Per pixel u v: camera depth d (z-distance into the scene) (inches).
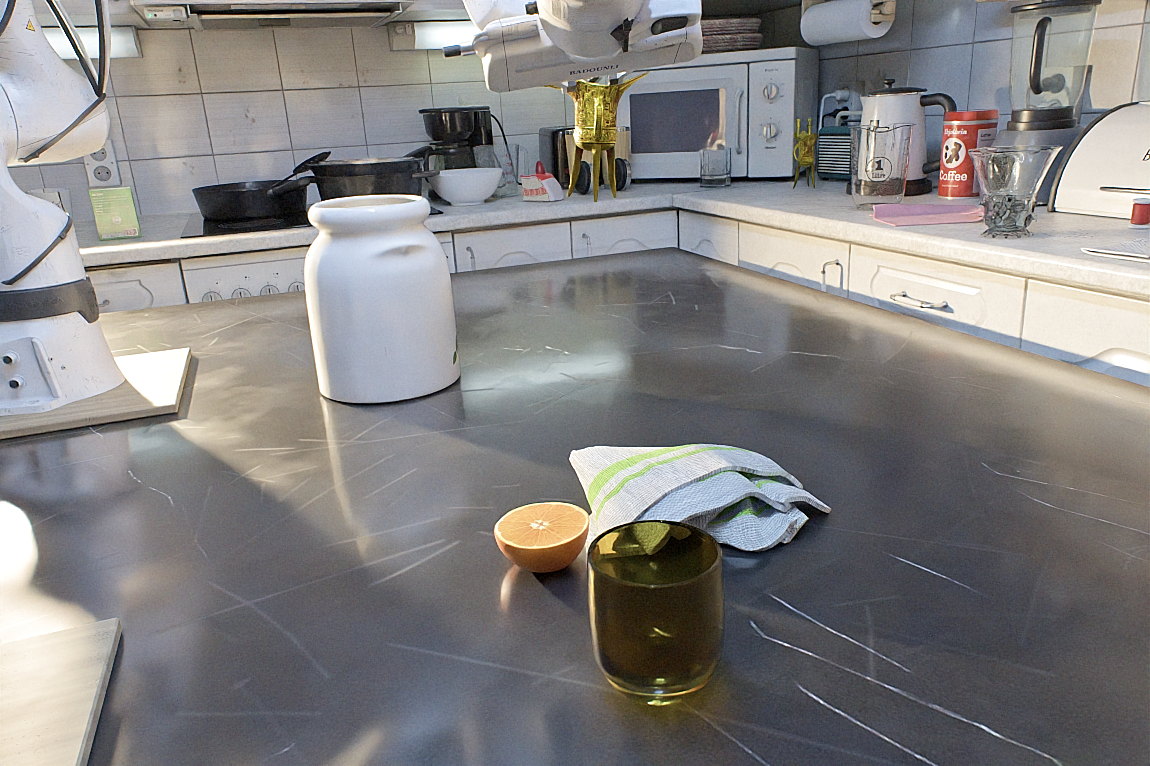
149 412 40.56
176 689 21.07
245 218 83.85
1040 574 23.73
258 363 48.47
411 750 18.57
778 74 87.69
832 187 83.53
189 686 21.14
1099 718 18.43
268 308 62.28
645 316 53.80
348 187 79.21
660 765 17.74
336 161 85.72
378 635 22.67
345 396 40.65
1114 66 67.46
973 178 69.27
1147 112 57.65
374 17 83.23
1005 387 37.92
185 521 29.83
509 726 19.09
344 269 38.69
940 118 84.41
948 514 27.22
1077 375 38.89
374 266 38.68
